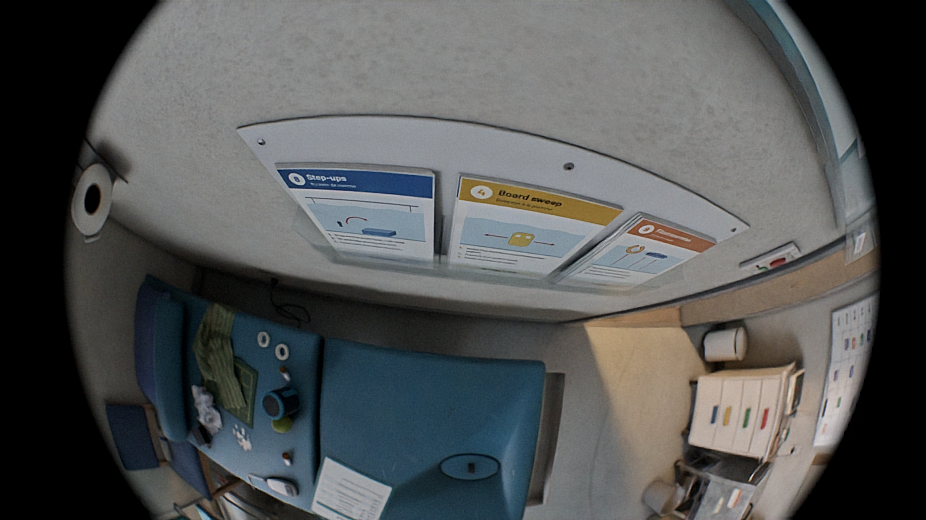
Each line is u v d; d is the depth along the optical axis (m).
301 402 0.556
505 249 0.284
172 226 0.332
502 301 0.753
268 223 0.302
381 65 0.095
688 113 0.089
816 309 0.452
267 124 0.120
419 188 0.189
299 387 0.568
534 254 0.290
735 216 0.159
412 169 0.174
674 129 0.104
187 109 0.078
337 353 0.617
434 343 1.209
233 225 0.316
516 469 0.579
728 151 0.099
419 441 0.578
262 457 0.461
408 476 0.538
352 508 0.467
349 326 1.173
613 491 1.027
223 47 0.052
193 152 0.126
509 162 0.162
